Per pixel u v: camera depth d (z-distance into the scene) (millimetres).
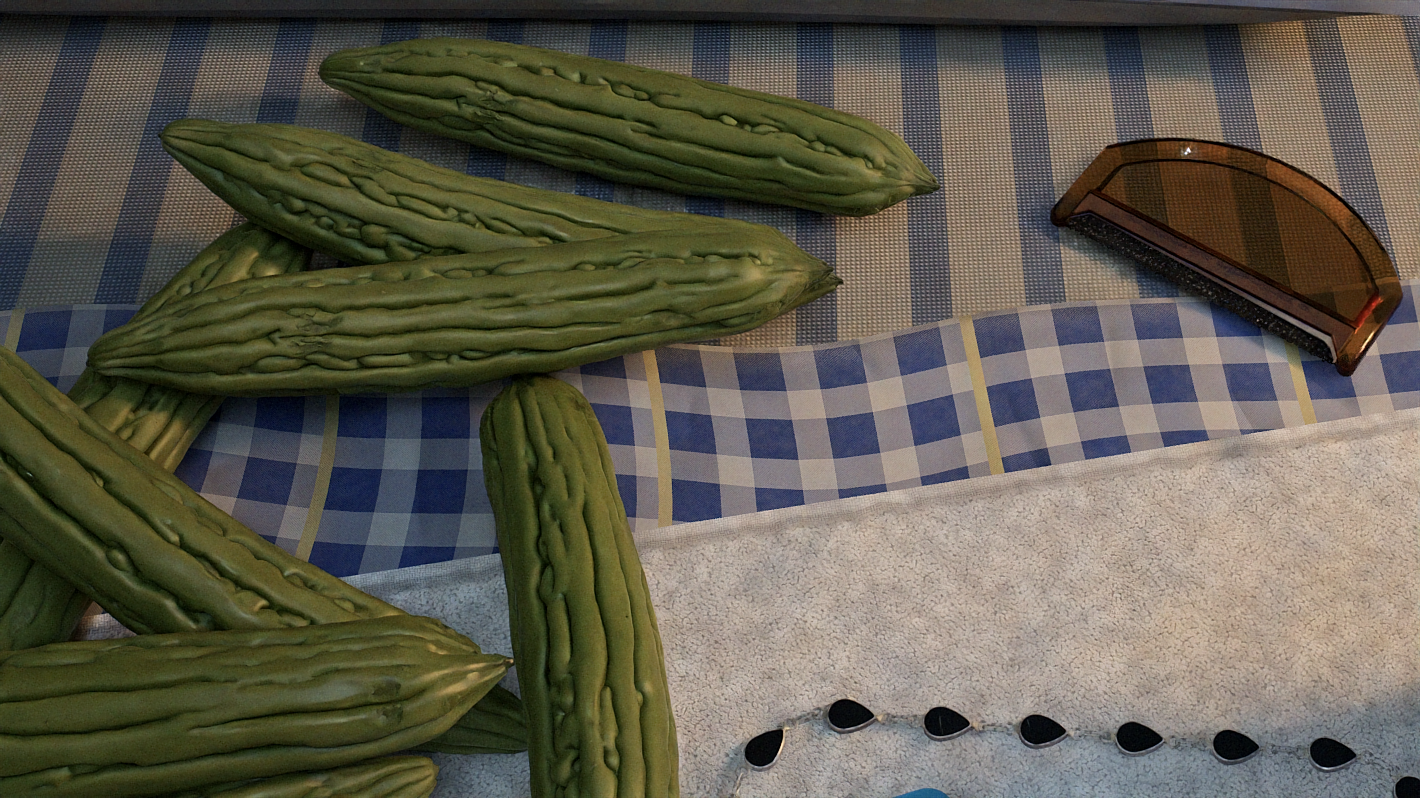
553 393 562
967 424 594
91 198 641
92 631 538
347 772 479
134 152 654
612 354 568
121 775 460
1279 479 582
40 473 498
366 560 558
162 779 462
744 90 637
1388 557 566
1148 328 619
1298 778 522
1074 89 686
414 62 632
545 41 693
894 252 637
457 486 574
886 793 516
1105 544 566
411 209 584
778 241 577
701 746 523
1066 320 620
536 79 632
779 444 587
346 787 477
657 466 581
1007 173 660
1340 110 684
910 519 569
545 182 651
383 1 670
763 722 527
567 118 629
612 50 692
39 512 497
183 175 649
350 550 560
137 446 544
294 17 697
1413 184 663
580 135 630
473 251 584
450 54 636
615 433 588
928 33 702
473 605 547
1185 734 529
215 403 571
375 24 696
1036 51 698
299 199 580
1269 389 605
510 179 652
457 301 557
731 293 563
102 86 673
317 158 582
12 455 498
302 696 463
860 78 687
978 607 552
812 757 521
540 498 533
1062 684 537
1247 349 615
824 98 680
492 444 554
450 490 573
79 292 616
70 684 461
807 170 619
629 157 629
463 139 639
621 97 631
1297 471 584
